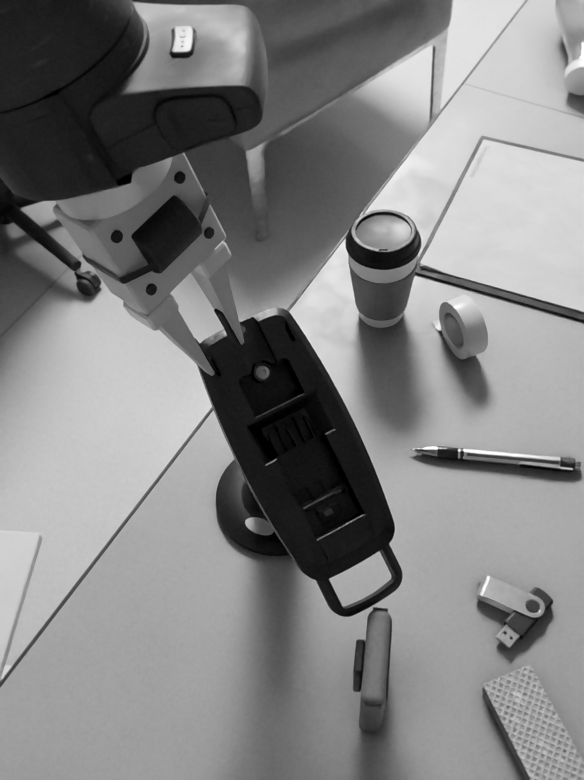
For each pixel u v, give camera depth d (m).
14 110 0.316
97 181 0.343
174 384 1.893
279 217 2.191
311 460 0.547
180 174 0.400
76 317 2.030
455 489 0.684
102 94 0.324
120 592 0.650
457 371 0.753
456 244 0.840
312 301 0.813
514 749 0.558
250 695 0.598
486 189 0.884
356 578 0.645
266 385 0.546
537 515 0.666
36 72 0.307
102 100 0.323
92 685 0.609
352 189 2.237
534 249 0.829
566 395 0.731
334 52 1.874
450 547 0.655
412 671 0.601
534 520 0.664
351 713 0.587
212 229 0.431
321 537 0.531
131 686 0.607
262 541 0.658
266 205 2.074
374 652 0.523
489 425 0.718
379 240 0.707
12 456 1.807
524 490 0.680
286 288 2.043
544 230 0.843
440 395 0.739
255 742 0.579
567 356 0.756
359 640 0.534
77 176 0.342
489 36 2.610
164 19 0.353
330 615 0.629
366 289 0.735
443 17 2.075
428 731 0.577
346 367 0.764
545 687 0.589
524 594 0.618
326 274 0.833
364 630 0.621
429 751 0.569
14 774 0.577
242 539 0.662
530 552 0.648
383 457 0.706
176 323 0.456
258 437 0.534
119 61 0.324
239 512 0.673
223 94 0.328
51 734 0.591
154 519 0.685
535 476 0.687
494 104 0.974
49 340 1.992
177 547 0.669
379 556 0.654
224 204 2.233
